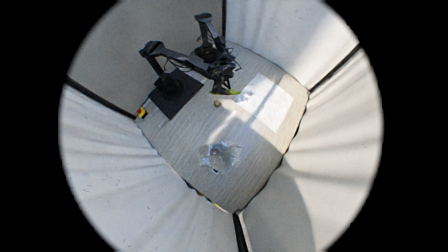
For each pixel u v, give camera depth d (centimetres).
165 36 83.2
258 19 53.7
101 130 27.4
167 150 66.5
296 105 74.3
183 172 62.9
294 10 28.1
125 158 31.9
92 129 21.7
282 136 68.0
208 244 21.1
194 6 68.8
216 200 58.1
